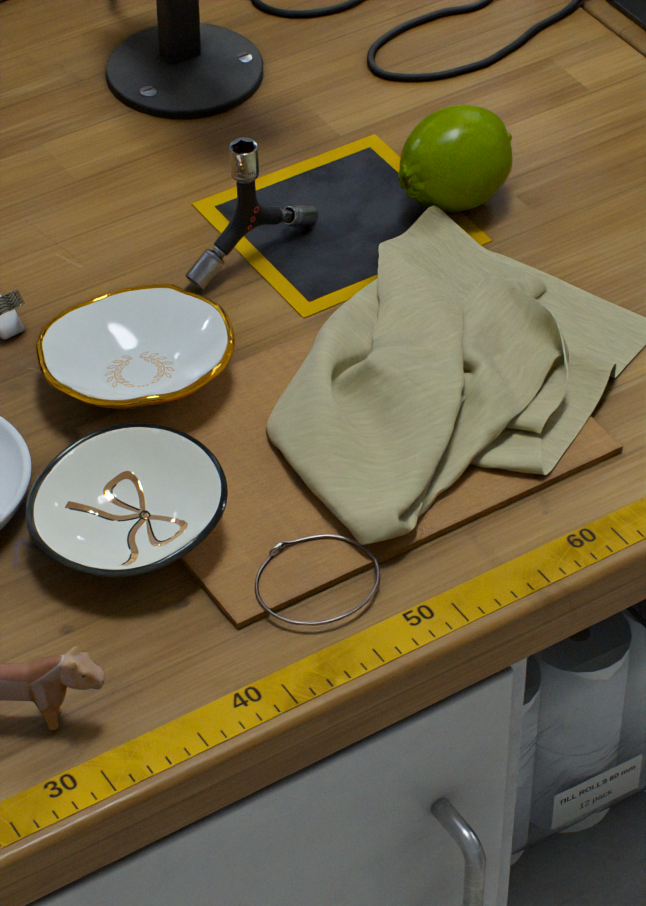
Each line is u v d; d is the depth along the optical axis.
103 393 1.317
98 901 1.171
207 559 1.242
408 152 1.424
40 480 1.251
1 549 1.253
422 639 1.207
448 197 1.423
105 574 1.204
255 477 1.285
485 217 1.454
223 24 1.602
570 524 1.266
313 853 1.251
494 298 1.376
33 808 1.131
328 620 1.208
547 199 1.466
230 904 1.236
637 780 1.641
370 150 1.501
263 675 1.191
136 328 1.361
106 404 1.287
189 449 1.259
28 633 1.211
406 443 1.280
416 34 1.594
